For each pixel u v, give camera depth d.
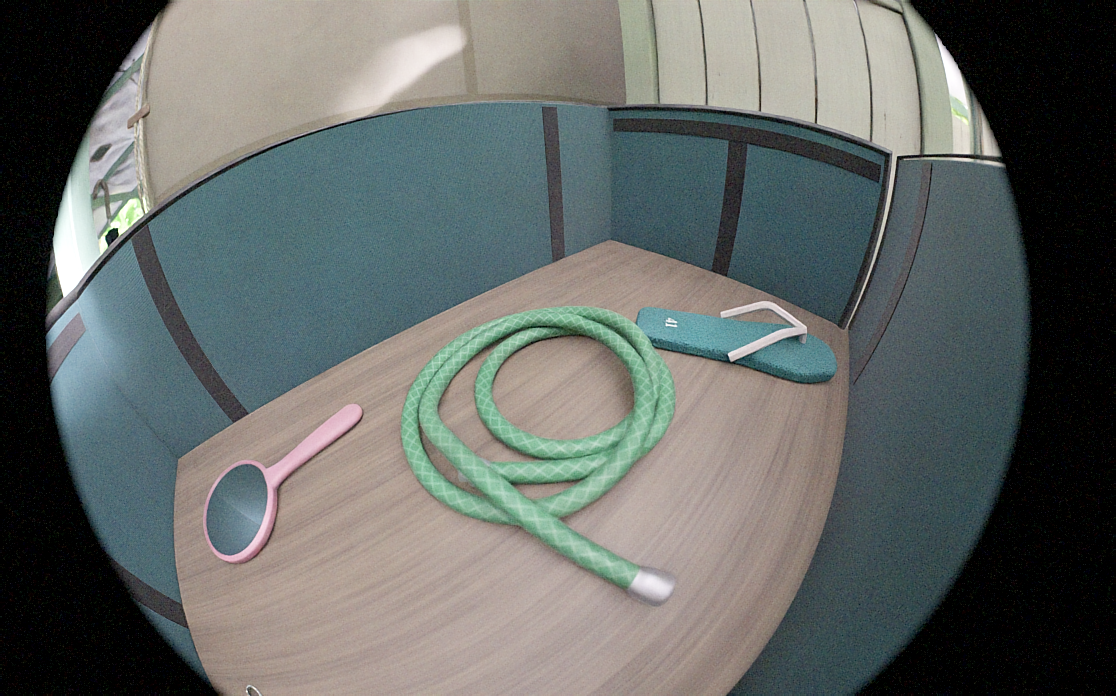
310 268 0.255
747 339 0.277
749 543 0.129
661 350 0.300
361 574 0.129
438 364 0.290
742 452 0.189
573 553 0.131
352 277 0.293
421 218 0.322
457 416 0.249
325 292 0.276
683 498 0.169
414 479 0.198
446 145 0.300
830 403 0.201
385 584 0.127
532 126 0.361
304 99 0.330
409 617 0.110
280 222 0.213
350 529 0.157
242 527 0.123
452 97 0.520
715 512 0.155
